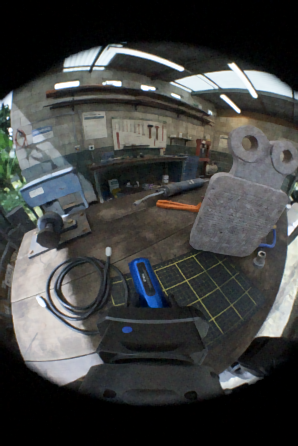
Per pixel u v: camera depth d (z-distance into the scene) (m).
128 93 1.057
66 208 1.769
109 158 1.222
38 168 1.168
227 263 0.230
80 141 1.346
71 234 0.301
